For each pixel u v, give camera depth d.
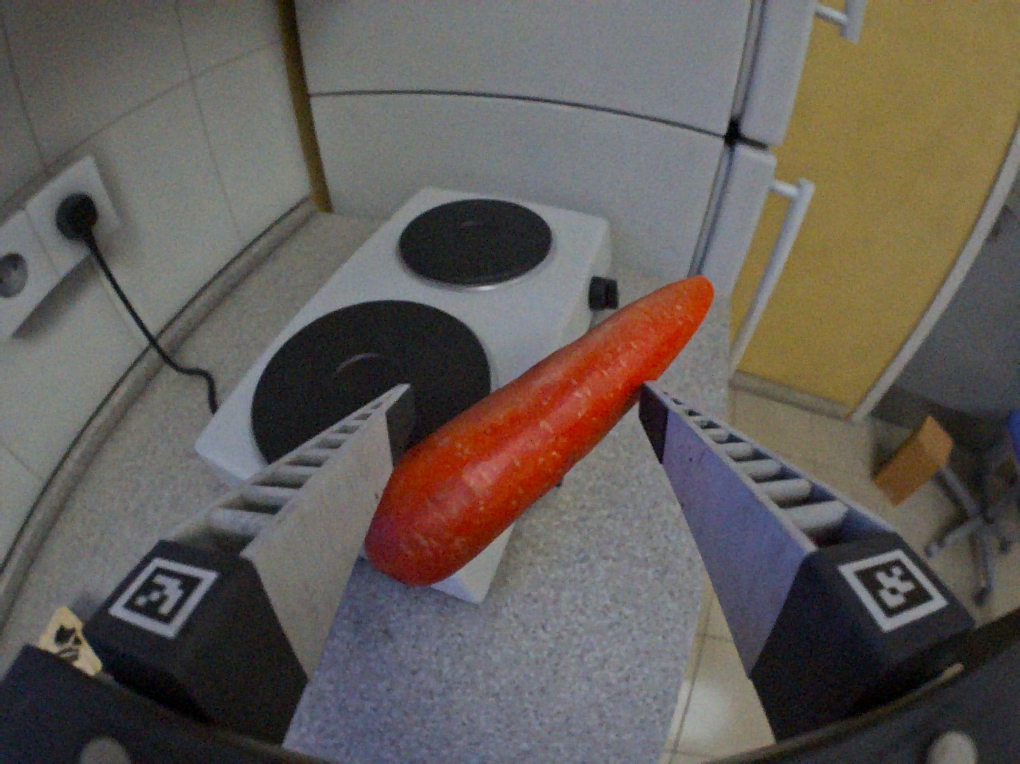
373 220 0.608
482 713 0.245
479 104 0.468
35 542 0.264
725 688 0.934
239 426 0.302
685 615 0.287
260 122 0.477
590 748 0.229
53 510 0.292
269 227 0.581
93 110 0.249
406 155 0.550
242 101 0.433
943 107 0.624
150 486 0.335
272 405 0.303
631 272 0.533
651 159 0.453
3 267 0.201
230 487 0.344
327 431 0.104
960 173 0.709
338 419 0.297
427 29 0.408
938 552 1.043
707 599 1.104
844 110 0.785
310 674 0.063
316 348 0.339
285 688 0.054
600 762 0.222
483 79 0.442
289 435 0.287
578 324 0.411
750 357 1.468
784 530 0.058
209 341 0.457
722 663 0.981
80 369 0.331
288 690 0.055
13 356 0.243
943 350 1.138
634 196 0.494
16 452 0.255
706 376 0.431
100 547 0.287
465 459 0.126
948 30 0.474
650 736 0.231
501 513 0.128
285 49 0.463
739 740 0.832
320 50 0.453
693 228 0.496
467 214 0.463
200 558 0.051
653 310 0.155
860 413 1.416
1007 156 0.577
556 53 0.396
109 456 0.351
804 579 0.050
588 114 0.439
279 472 0.082
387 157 0.560
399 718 0.240
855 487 1.299
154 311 0.419
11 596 0.220
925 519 1.185
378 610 0.289
